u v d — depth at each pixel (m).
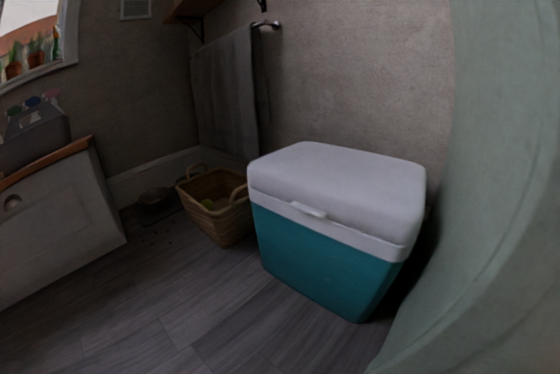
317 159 0.419
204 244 0.670
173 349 0.313
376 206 0.247
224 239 0.625
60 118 0.387
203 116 0.973
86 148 0.457
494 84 0.087
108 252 0.595
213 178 0.901
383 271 0.264
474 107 0.155
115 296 0.420
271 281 0.518
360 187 0.294
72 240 0.437
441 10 0.224
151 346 0.307
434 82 0.328
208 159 1.200
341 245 0.308
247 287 0.501
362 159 0.405
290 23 0.520
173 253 0.624
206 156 1.206
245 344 0.345
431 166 0.408
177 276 0.530
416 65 0.342
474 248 0.100
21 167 0.282
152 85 0.895
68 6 0.320
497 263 0.059
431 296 0.159
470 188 0.150
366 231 0.264
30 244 0.292
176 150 1.130
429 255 0.263
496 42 0.062
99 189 0.509
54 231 0.381
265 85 0.656
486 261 0.073
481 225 0.100
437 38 0.271
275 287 0.497
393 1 0.295
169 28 0.831
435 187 0.415
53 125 0.367
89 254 0.526
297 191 0.337
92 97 0.656
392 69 0.391
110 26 0.575
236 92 0.711
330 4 0.408
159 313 0.401
